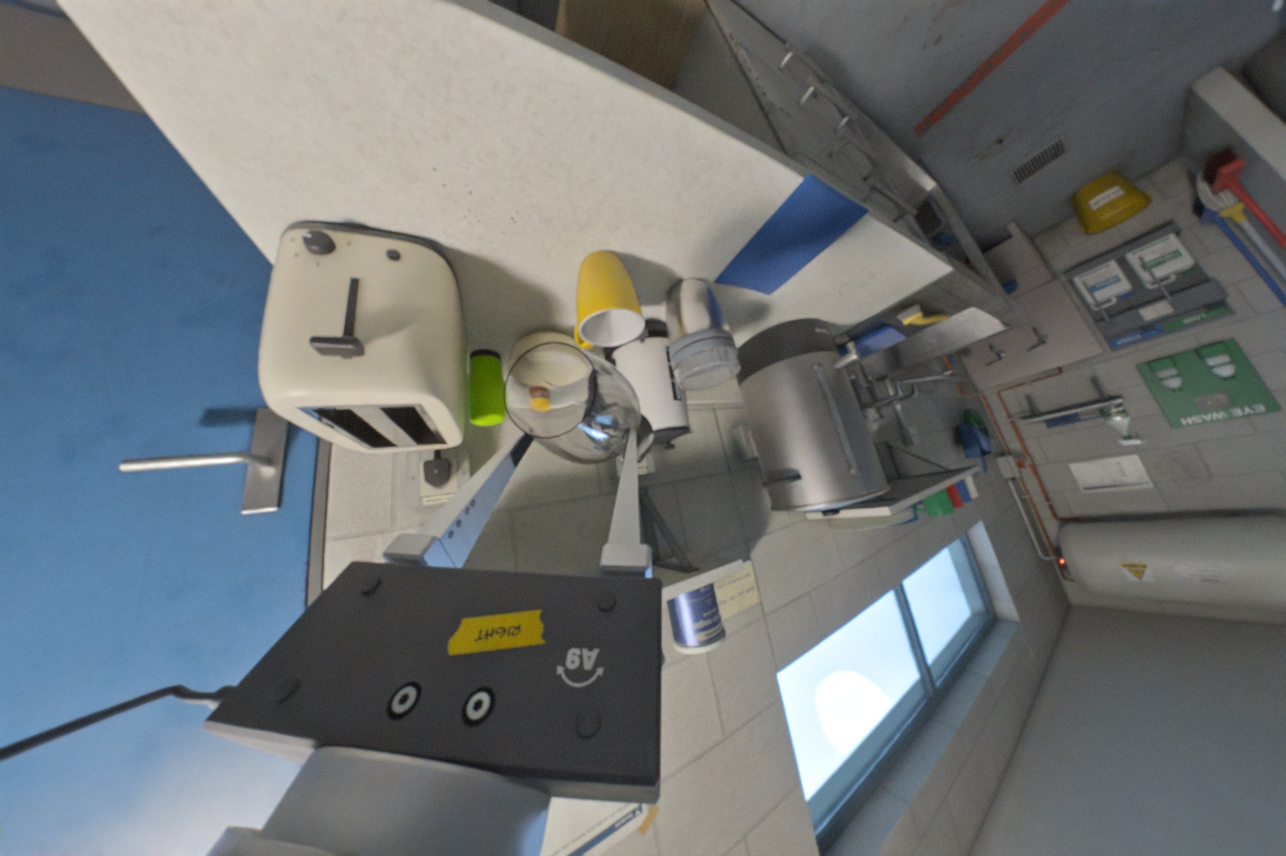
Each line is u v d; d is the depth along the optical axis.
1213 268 1.370
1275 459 1.249
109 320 0.418
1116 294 1.603
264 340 0.240
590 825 0.490
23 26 0.456
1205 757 0.871
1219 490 1.390
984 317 1.083
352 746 0.064
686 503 0.790
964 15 0.805
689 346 0.435
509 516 0.602
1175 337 1.492
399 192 0.273
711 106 0.634
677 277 0.477
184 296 0.470
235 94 0.184
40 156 0.426
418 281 0.304
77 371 0.387
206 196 0.525
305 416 0.278
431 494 0.518
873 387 1.314
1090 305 1.706
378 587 0.098
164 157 0.510
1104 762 0.961
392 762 0.055
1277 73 0.922
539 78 0.218
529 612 0.092
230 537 0.416
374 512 0.506
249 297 0.514
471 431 0.620
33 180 0.415
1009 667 1.268
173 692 0.083
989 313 0.868
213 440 0.438
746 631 0.748
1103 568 1.521
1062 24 0.842
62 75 0.466
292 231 0.265
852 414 0.621
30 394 0.358
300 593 0.433
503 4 0.501
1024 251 1.719
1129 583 1.446
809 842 0.641
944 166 1.316
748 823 0.601
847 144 0.658
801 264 0.493
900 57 0.893
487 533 0.575
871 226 0.438
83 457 0.367
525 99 0.228
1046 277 1.907
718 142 0.290
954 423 1.838
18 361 0.361
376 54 0.185
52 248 0.407
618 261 0.393
